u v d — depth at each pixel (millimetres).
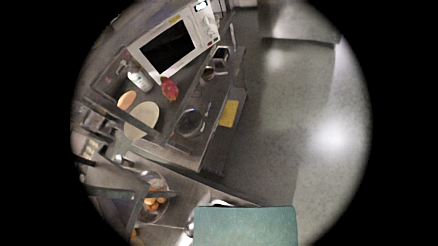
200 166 874
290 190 1370
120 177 515
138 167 955
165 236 703
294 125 1671
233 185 1537
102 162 577
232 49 1292
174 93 623
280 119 1752
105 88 1964
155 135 564
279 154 1565
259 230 532
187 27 609
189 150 917
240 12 3334
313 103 1734
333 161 1374
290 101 1831
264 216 553
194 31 645
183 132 894
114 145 2280
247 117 1882
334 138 1475
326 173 1344
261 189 1448
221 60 1121
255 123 1813
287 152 1552
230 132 1603
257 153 1633
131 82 2608
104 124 2331
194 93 1145
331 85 1779
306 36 2074
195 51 726
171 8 586
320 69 1942
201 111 1041
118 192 402
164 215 762
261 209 569
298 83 1926
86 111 1837
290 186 1387
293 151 1540
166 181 777
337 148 1419
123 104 754
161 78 604
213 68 1118
